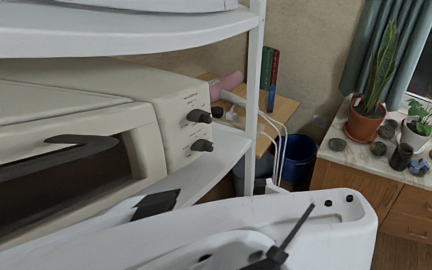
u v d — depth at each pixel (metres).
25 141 0.370
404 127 1.147
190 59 0.922
